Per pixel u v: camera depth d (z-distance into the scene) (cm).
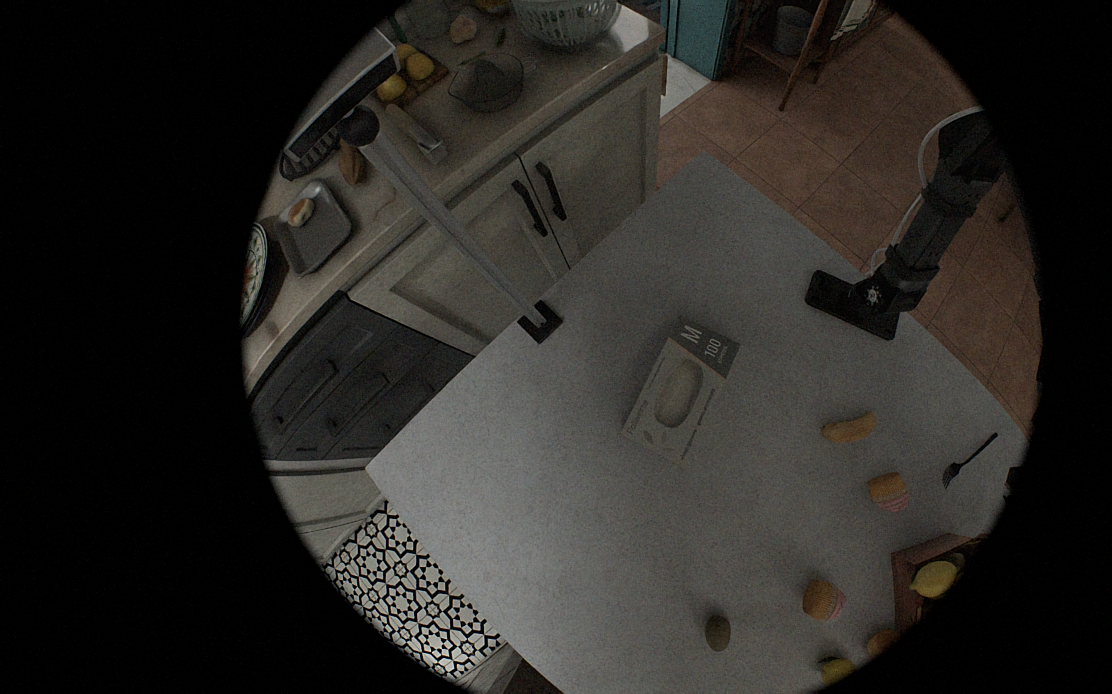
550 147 68.0
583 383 61.7
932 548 50.4
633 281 67.0
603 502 56.4
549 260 98.8
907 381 61.9
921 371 62.4
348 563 119.3
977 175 34.6
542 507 56.1
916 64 199.6
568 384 61.6
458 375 61.9
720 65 178.5
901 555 51.7
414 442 58.6
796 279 67.3
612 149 85.8
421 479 56.9
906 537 54.4
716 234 69.8
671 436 53.4
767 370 62.5
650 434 53.4
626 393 61.2
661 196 72.2
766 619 51.3
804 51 145.8
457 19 63.6
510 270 90.3
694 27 166.9
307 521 90.2
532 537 54.7
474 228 70.1
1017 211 168.3
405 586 118.4
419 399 98.1
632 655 49.8
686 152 172.3
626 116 80.2
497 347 63.3
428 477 57.0
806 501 56.4
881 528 54.9
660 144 173.5
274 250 49.8
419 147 54.2
